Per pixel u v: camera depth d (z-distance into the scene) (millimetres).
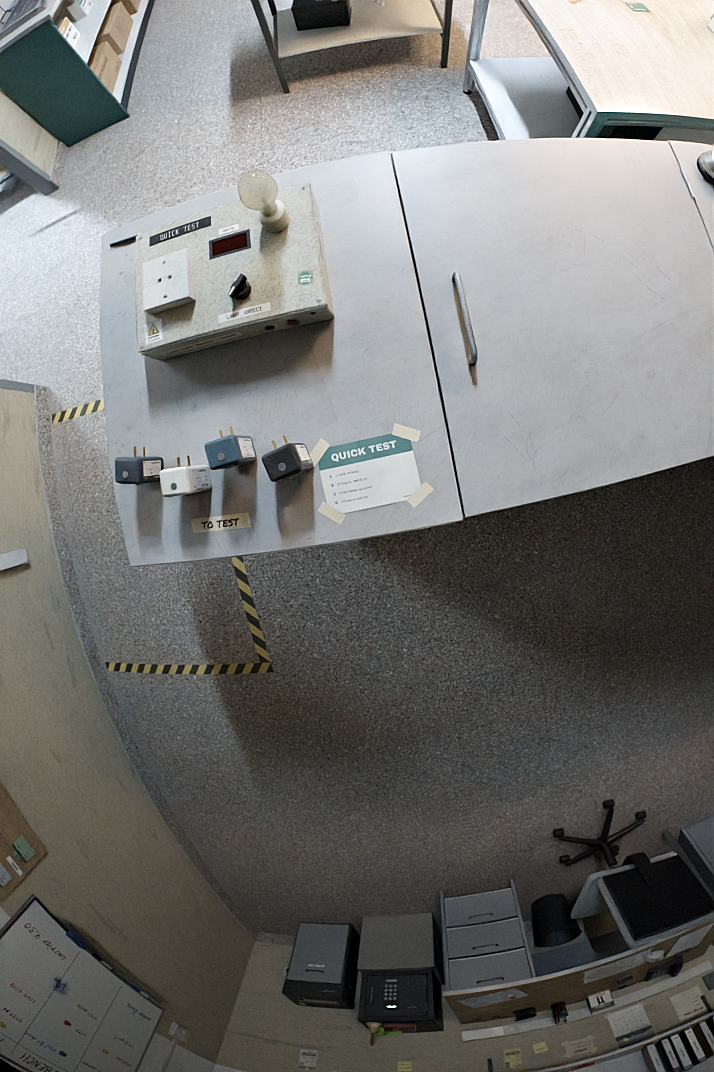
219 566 1565
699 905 687
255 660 1546
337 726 1532
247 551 632
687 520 1573
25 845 604
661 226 658
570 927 1159
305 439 640
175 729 1524
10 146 1217
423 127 1654
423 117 1657
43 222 1643
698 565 1563
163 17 1718
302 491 636
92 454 1585
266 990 920
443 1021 737
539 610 1558
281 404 642
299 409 642
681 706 1529
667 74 800
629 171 663
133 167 1652
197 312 579
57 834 783
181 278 556
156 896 1006
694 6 824
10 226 1646
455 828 1500
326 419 641
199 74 1681
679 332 648
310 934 1328
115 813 1141
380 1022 672
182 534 633
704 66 805
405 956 1124
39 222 1644
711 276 654
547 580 1564
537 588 1562
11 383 1362
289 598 1560
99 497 1577
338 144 1649
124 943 629
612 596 1559
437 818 1504
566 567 1566
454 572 1566
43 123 1399
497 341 647
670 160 666
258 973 1055
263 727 1530
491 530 1573
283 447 563
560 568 1566
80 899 642
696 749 1513
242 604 1558
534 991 728
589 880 1055
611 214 658
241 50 1688
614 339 647
